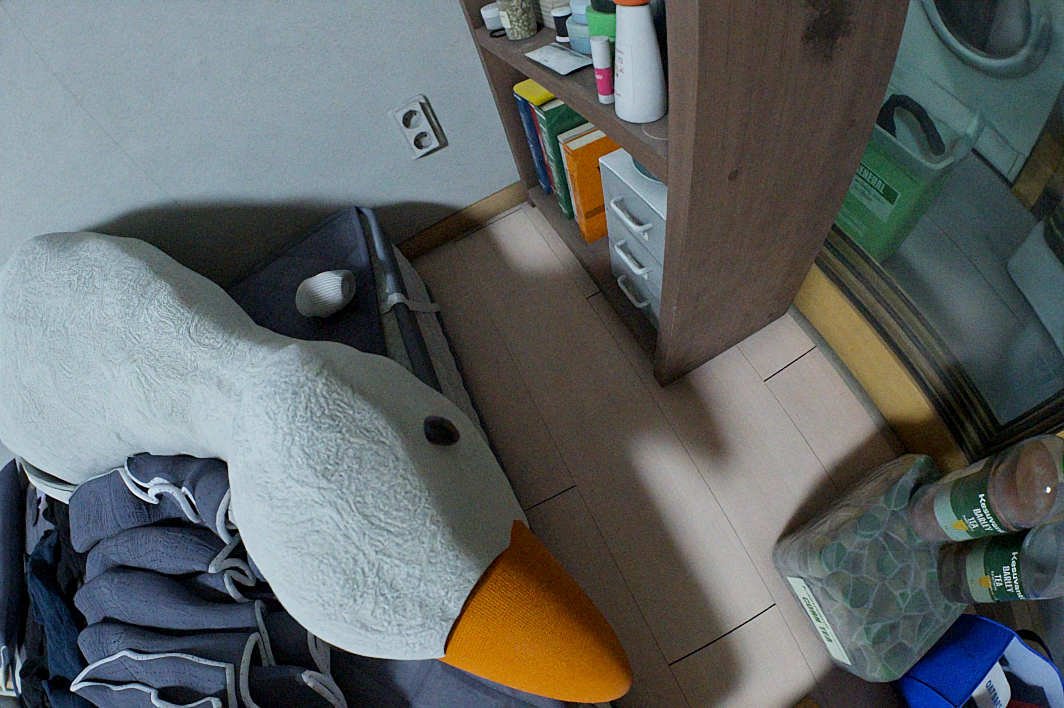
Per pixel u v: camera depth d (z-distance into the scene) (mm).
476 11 533
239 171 611
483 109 733
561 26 435
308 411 214
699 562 534
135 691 252
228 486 332
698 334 549
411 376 299
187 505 332
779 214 381
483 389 756
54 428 307
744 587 498
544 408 710
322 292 515
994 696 164
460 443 274
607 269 737
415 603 205
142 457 371
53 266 316
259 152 604
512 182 910
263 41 461
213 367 358
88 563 354
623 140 354
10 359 266
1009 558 184
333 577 185
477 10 532
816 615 398
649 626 509
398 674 326
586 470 643
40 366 287
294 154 641
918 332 454
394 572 200
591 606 270
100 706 244
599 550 580
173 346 352
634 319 677
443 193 859
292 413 210
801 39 203
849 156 343
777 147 292
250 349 365
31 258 305
